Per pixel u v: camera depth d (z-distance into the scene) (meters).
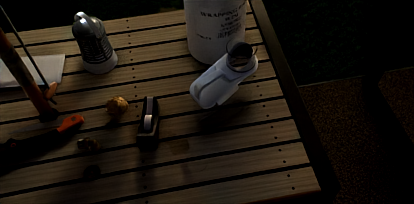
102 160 1.229
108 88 1.393
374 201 1.902
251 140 1.250
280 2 2.734
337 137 2.104
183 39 1.523
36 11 2.773
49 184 1.192
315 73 2.357
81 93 1.384
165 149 1.243
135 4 2.789
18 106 1.361
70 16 2.736
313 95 2.266
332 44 2.500
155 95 1.367
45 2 2.824
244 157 1.217
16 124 1.319
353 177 1.973
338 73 2.365
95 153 1.258
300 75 2.368
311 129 1.266
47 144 1.271
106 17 2.722
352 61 2.412
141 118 1.267
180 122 1.300
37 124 1.299
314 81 2.338
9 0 2.839
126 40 1.526
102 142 1.267
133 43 1.516
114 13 2.735
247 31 1.531
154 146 1.227
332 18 2.633
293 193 1.146
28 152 1.257
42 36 1.551
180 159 1.221
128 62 1.460
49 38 1.544
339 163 2.017
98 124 1.306
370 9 2.664
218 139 1.257
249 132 1.268
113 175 1.200
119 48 1.505
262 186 1.161
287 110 1.312
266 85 1.375
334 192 1.177
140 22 1.581
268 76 1.398
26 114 1.341
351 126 2.140
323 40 2.524
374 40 2.505
